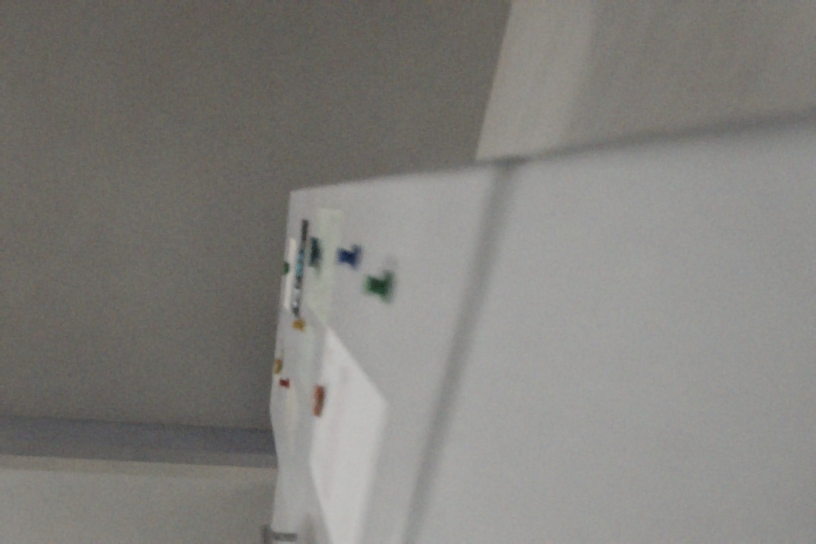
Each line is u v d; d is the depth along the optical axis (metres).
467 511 0.283
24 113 1.643
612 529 0.178
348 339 0.581
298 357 0.979
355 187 0.585
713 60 0.869
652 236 0.167
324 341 0.724
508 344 0.250
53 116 1.648
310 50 1.578
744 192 0.138
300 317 0.978
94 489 2.307
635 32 1.044
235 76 1.606
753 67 0.800
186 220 1.796
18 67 1.587
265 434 2.134
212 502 2.349
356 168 1.729
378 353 0.463
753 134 0.138
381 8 1.534
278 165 1.722
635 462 0.170
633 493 0.170
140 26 1.545
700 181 0.151
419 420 0.359
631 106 1.045
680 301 0.156
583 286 0.199
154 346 2.005
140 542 2.449
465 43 1.576
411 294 0.387
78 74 1.598
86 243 1.826
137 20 1.538
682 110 0.924
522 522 0.231
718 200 0.145
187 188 1.750
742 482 0.135
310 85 1.620
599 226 0.192
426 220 0.364
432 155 1.714
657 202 0.166
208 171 1.727
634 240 0.175
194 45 1.568
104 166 1.716
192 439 2.044
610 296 0.184
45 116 1.648
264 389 2.095
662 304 0.162
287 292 1.218
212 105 1.640
